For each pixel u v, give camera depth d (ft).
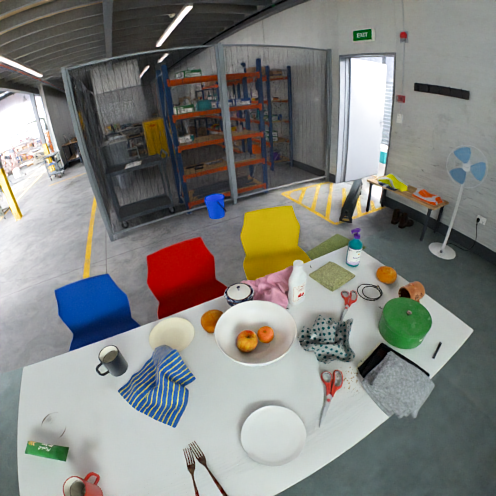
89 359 3.019
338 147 12.824
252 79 9.780
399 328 2.755
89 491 1.511
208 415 2.425
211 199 11.530
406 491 2.920
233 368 2.886
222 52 8.641
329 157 13.612
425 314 2.859
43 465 1.794
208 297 5.219
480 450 3.033
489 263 7.356
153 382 2.722
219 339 2.972
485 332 5.193
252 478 1.881
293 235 6.089
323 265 4.245
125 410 2.459
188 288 5.222
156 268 4.718
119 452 2.061
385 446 3.687
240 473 1.925
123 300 4.460
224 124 10.309
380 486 3.117
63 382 2.705
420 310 2.922
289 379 2.712
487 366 4.435
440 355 2.644
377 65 11.084
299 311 3.533
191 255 5.021
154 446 2.142
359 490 3.143
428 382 2.307
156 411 2.445
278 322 3.220
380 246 8.761
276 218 5.872
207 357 3.031
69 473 1.790
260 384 2.692
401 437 3.752
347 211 9.945
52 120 24.169
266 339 3.014
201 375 2.828
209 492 1.783
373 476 3.291
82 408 2.437
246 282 3.905
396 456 3.486
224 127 10.379
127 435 2.221
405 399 2.186
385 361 2.508
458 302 6.191
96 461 1.950
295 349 3.034
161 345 3.178
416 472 3.145
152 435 2.238
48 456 1.802
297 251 6.149
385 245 8.788
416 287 3.283
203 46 8.222
